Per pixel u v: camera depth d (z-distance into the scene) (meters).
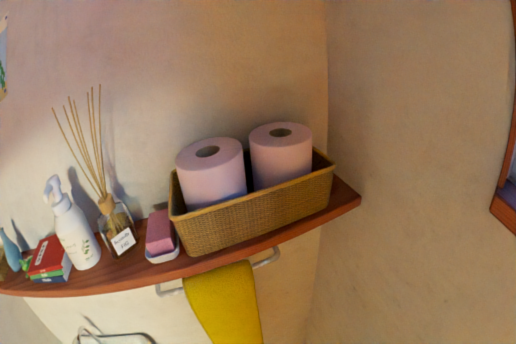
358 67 0.335
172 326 0.535
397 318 0.319
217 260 0.299
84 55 0.224
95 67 0.243
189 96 0.338
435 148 0.221
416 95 0.234
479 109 0.136
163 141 0.347
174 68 0.309
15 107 0.154
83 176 0.294
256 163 0.333
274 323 0.743
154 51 0.284
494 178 0.126
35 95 0.185
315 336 0.798
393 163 0.309
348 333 0.521
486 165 0.138
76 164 0.279
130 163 0.333
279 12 0.338
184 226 0.264
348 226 0.470
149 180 0.360
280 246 0.563
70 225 0.221
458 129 0.176
